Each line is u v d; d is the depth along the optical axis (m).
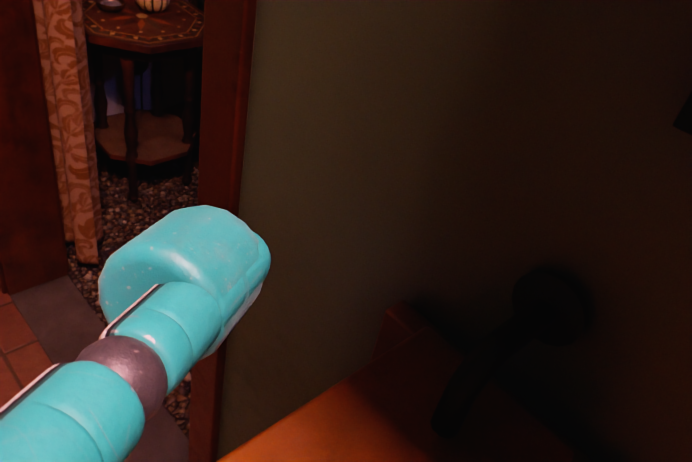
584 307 0.318
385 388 0.335
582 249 0.317
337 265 0.480
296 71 0.441
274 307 0.576
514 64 0.312
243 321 0.634
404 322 0.406
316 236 0.489
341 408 0.320
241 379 0.684
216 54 0.491
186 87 1.884
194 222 0.105
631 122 0.278
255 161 0.520
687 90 0.257
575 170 0.306
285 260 0.535
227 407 0.741
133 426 0.074
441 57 0.344
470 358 0.299
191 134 1.995
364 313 0.475
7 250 1.514
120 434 0.071
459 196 0.366
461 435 0.320
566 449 0.325
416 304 0.426
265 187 0.521
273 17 0.441
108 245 1.810
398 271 0.429
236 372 0.688
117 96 2.133
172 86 2.265
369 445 0.306
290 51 0.439
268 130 0.491
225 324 0.099
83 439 0.067
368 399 0.328
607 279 0.312
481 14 0.316
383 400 0.329
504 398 0.345
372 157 0.411
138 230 1.894
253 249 0.110
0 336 1.494
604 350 0.327
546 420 0.373
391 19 0.361
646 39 0.262
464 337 0.402
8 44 1.245
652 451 0.325
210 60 0.501
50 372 0.074
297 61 0.437
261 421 0.681
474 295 0.383
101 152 2.043
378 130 0.399
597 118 0.289
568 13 0.283
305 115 0.450
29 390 0.071
